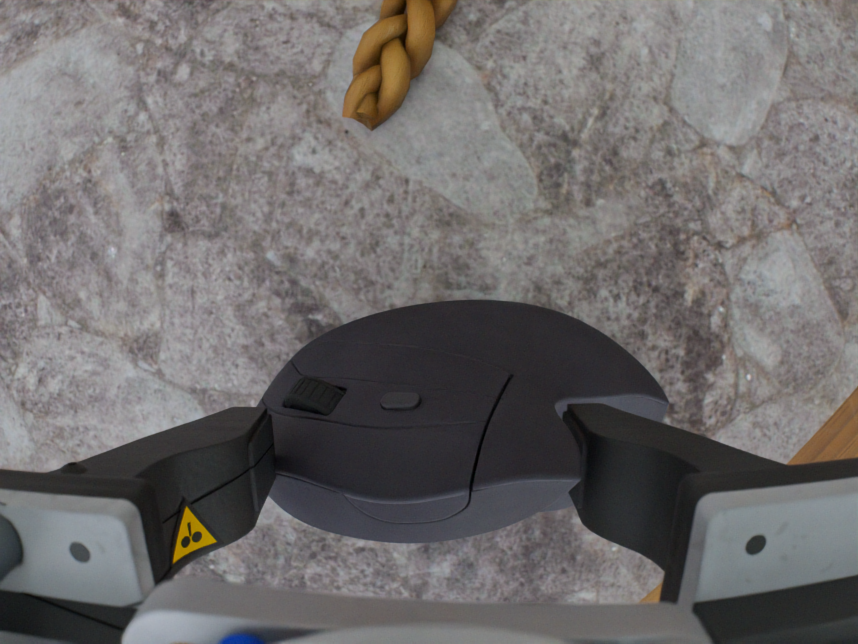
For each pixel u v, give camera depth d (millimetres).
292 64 179
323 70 179
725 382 184
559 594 197
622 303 183
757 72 171
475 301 175
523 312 169
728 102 173
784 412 184
